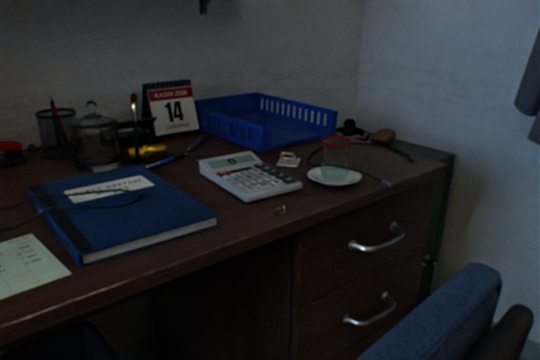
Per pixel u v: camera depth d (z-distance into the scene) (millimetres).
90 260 633
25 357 1173
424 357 275
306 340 921
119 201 779
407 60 1638
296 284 860
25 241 687
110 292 587
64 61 1126
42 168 986
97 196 798
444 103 1569
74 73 1149
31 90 1099
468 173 1561
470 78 1482
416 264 1121
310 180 935
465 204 1595
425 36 1566
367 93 1801
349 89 1803
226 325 1102
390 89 1718
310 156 1069
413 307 1176
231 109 1423
